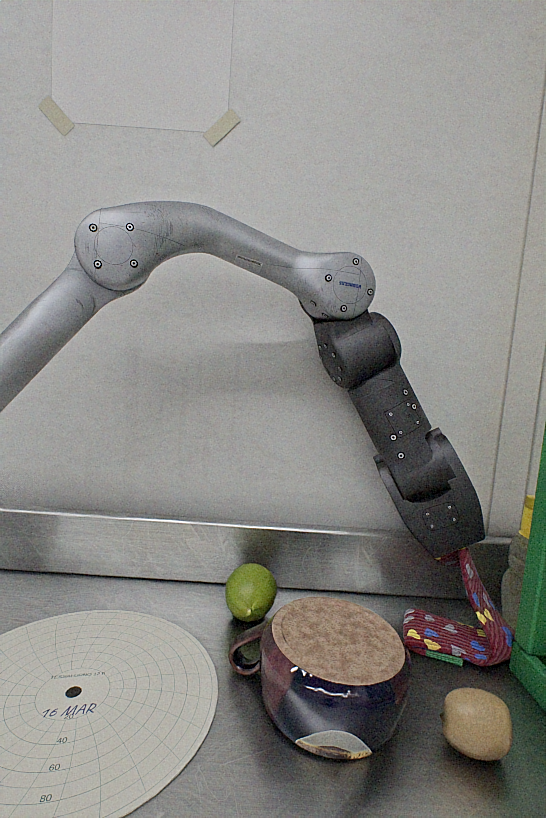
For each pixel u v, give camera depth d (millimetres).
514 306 557
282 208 544
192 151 537
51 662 403
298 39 522
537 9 518
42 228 548
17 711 348
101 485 585
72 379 569
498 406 571
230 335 562
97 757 314
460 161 537
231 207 544
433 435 508
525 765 333
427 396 570
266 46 523
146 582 554
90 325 561
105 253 380
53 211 545
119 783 296
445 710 340
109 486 585
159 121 532
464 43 522
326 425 575
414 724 363
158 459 581
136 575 559
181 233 405
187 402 572
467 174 539
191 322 560
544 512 401
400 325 560
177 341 563
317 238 548
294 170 539
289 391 570
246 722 354
